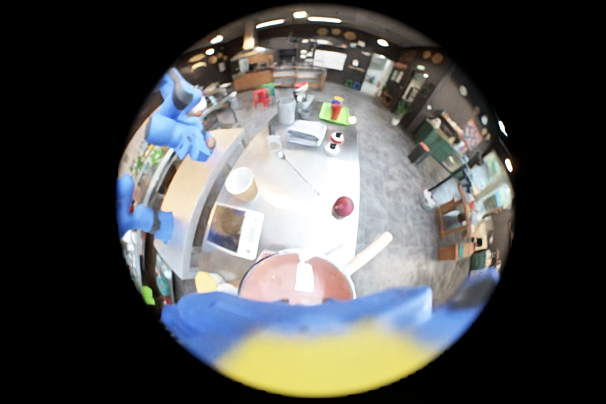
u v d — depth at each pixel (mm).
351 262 213
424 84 1095
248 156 488
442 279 990
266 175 458
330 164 521
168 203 298
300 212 417
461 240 1394
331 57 2566
